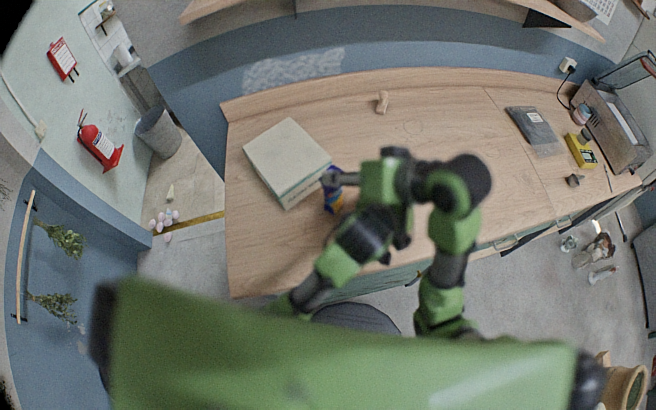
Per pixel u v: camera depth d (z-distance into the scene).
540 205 0.690
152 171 1.823
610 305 1.325
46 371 0.338
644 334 1.139
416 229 0.665
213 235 1.597
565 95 0.940
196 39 0.499
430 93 0.860
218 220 1.637
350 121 0.801
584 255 1.352
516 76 0.839
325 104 0.834
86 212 0.915
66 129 0.755
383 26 0.629
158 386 0.095
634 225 1.590
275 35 0.585
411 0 0.544
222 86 0.690
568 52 0.690
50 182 0.584
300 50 0.659
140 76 1.571
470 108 0.837
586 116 0.773
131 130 1.547
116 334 0.104
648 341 1.093
